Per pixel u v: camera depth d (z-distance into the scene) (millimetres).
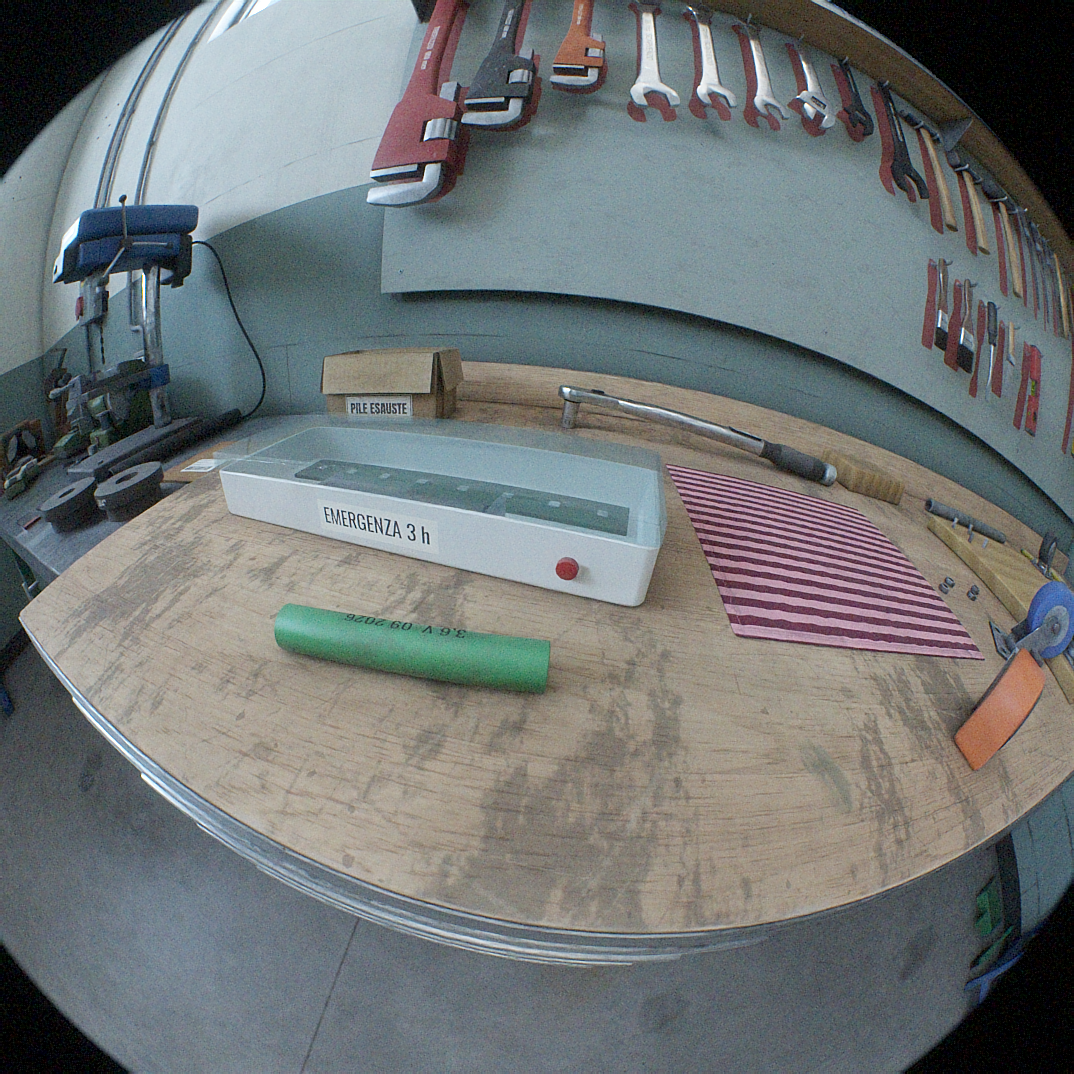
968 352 328
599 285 529
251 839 113
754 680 172
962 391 402
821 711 152
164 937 370
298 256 580
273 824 101
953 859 63
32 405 792
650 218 448
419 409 501
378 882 93
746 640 197
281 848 97
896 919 413
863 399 532
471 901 91
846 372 518
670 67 246
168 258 468
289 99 334
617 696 165
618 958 166
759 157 325
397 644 156
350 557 241
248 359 718
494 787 127
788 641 194
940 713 136
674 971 519
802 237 390
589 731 149
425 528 227
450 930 119
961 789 90
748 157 333
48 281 525
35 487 474
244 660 161
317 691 154
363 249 568
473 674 155
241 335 687
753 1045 268
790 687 167
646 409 498
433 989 492
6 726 537
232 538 252
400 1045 348
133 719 117
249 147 407
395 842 105
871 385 512
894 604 229
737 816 114
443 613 204
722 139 325
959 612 223
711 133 324
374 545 246
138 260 388
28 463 502
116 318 664
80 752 687
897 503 471
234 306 628
